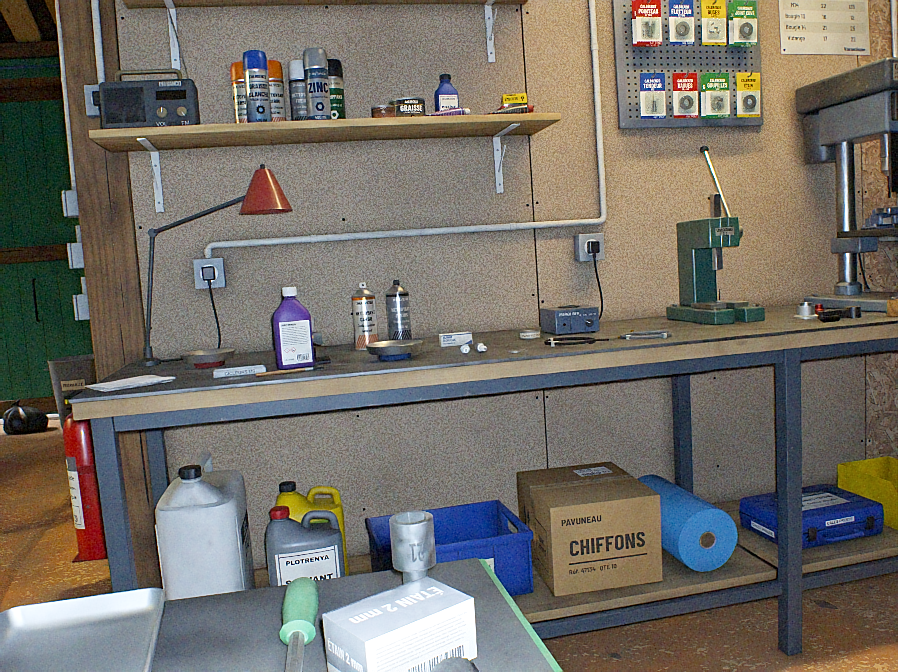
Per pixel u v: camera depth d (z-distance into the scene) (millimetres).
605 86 2432
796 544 1993
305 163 2265
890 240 2646
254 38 2204
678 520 2069
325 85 2059
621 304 2507
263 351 2276
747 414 2638
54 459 4968
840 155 2424
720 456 2631
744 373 2622
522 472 2309
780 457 1991
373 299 2119
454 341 2080
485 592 578
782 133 2574
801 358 1958
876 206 2675
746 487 2663
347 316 2329
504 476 2476
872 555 2107
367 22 2265
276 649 509
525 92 2382
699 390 2592
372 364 1806
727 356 1913
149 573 2275
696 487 2622
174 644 524
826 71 2589
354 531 2391
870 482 2343
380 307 2347
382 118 2053
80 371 5904
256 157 2235
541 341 2041
